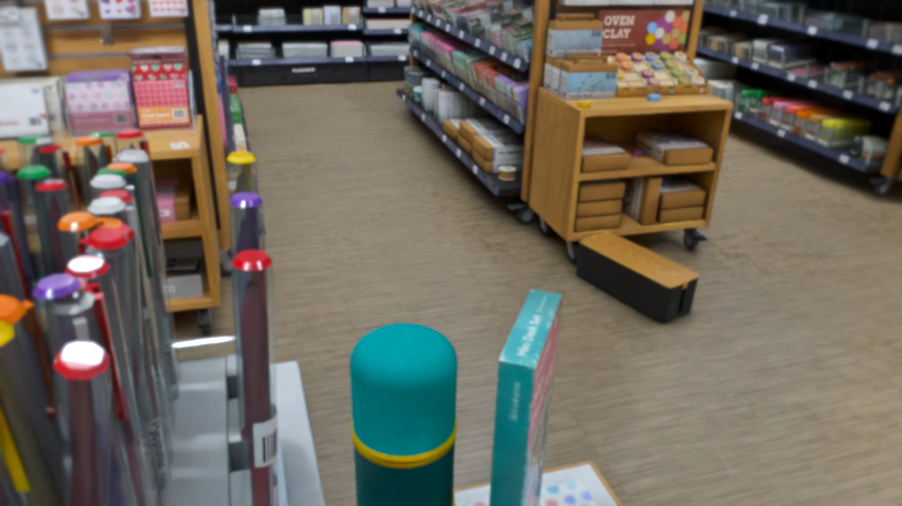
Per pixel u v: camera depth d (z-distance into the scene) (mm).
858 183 3403
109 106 1835
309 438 332
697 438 1677
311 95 4702
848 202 3160
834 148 3397
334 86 4964
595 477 578
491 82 2886
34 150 236
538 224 2826
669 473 1567
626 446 1645
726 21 4619
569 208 2394
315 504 295
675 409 1775
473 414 1736
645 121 2718
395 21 5077
